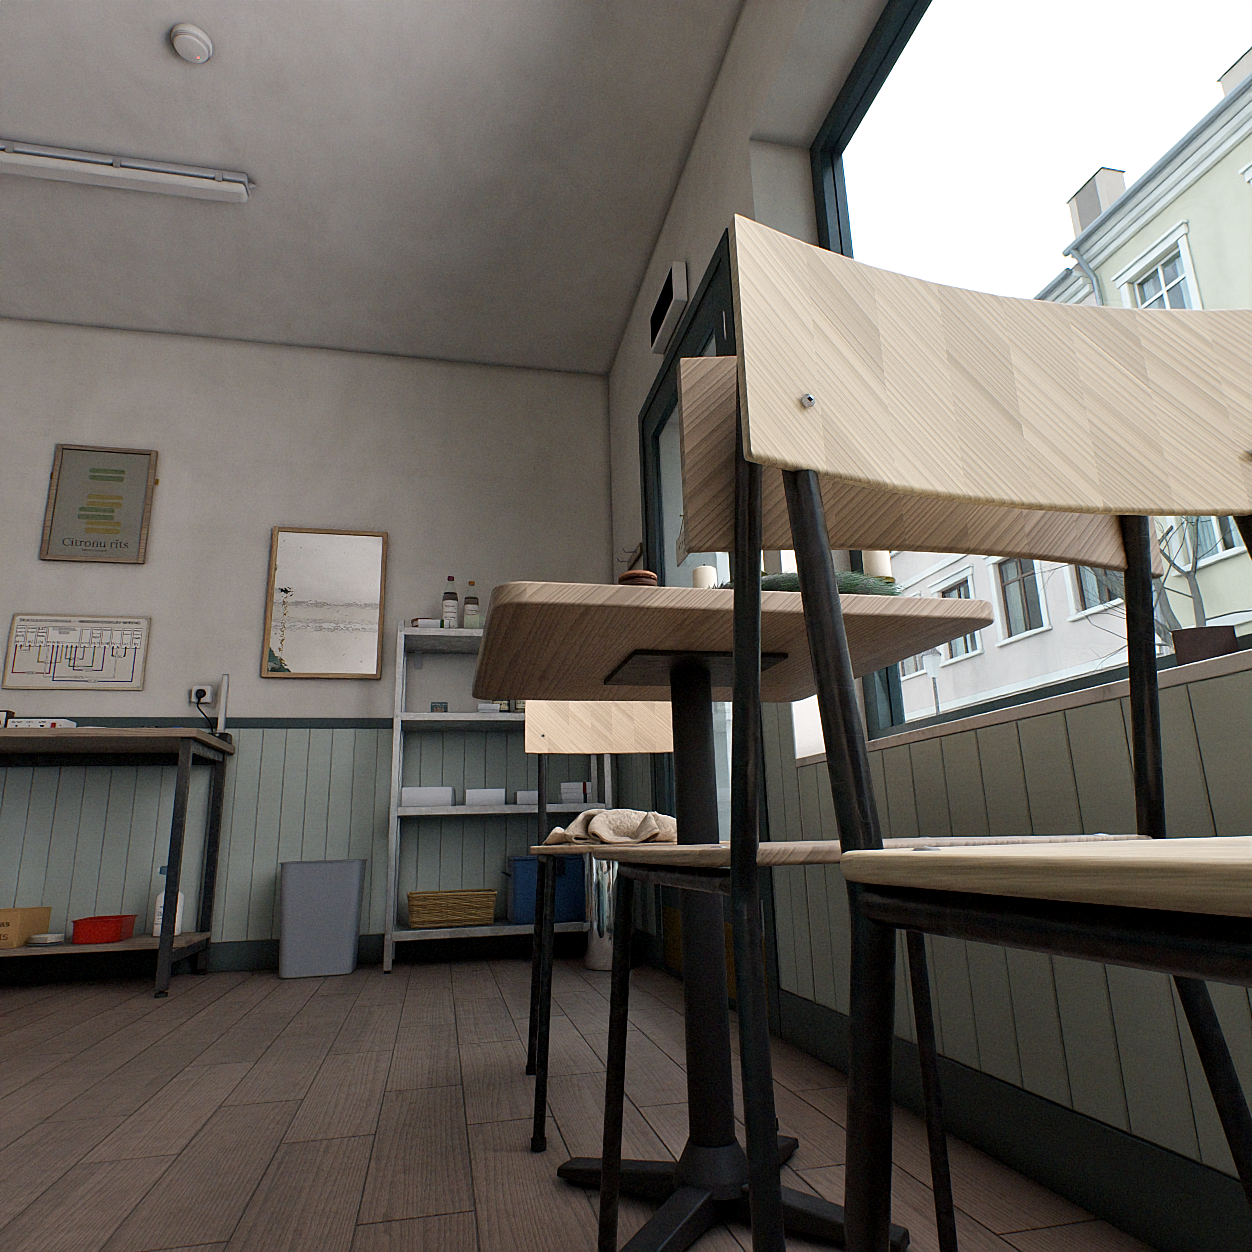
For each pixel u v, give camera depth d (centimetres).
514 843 366.6
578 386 430.1
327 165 295.8
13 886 321.6
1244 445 53.8
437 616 384.3
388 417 403.0
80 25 243.3
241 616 365.2
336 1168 123.8
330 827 351.7
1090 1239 95.9
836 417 46.5
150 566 362.0
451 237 332.6
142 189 294.3
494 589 89.4
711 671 122.1
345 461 392.9
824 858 54.7
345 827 353.0
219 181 295.4
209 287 357.9
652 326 318.5
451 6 240.9
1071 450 52.2
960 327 52.4
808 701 196.4
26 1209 112.5
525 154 293.5
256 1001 262.4
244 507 377.2
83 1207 112.6
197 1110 153.4
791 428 44.6
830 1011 171.1
